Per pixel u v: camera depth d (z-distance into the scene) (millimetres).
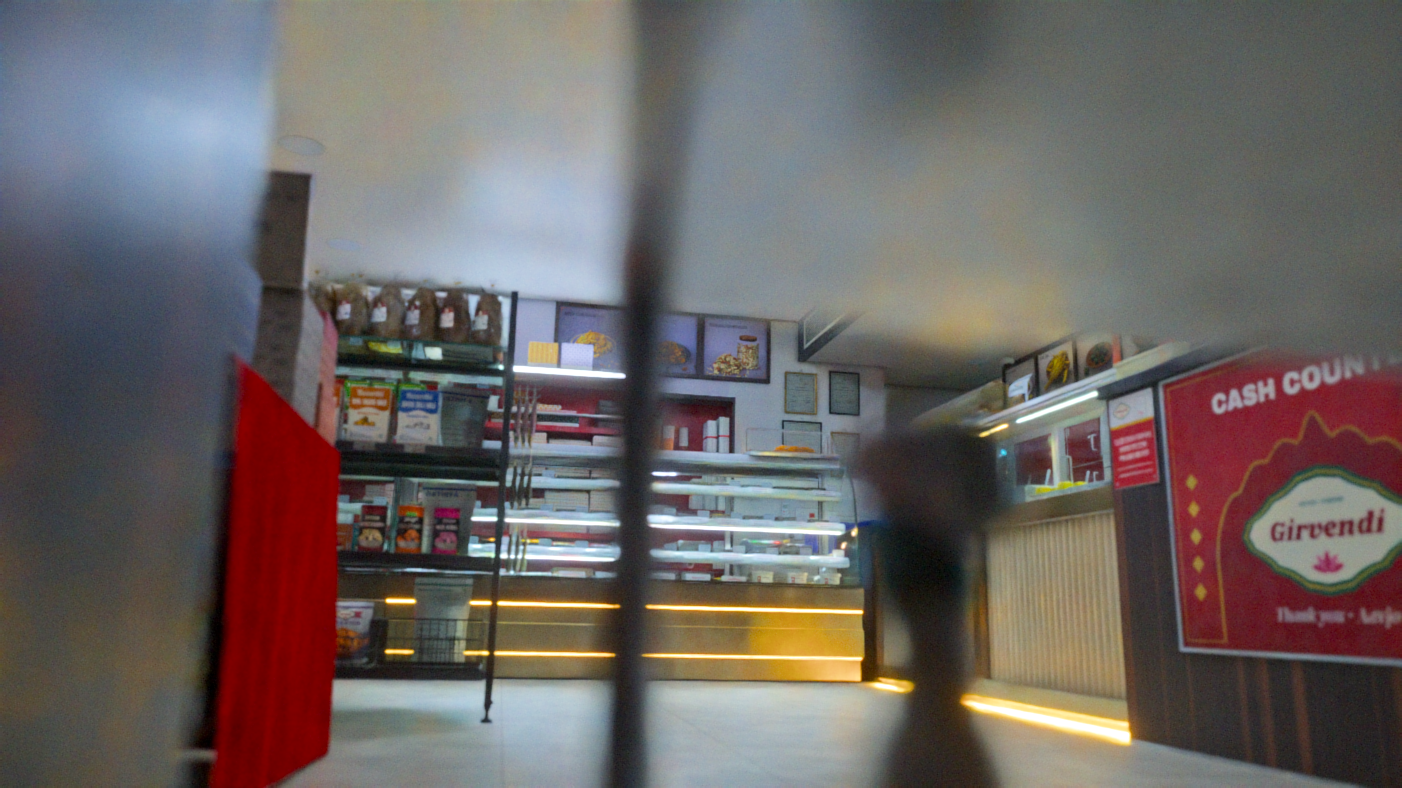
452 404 3728
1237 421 2600
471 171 5244
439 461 3507
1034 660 3803
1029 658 3842
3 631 279
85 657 336
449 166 5191
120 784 375
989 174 274
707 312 405
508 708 3550
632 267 354
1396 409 2135
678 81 235
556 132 4793
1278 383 2469
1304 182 274
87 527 331
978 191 285
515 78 4313
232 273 477
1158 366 2899
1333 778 2238
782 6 200
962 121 245
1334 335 417
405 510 3184
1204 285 359
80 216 310
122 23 332
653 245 333
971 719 285
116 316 343
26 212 277
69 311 307
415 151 5029
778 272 356
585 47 4062
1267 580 2463
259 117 506
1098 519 3452
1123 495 3069
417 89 4424
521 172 5242
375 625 3271
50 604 307
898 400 8427
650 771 348
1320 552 2309
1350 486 2238
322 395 2282
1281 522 2431
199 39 409
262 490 1637
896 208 298
